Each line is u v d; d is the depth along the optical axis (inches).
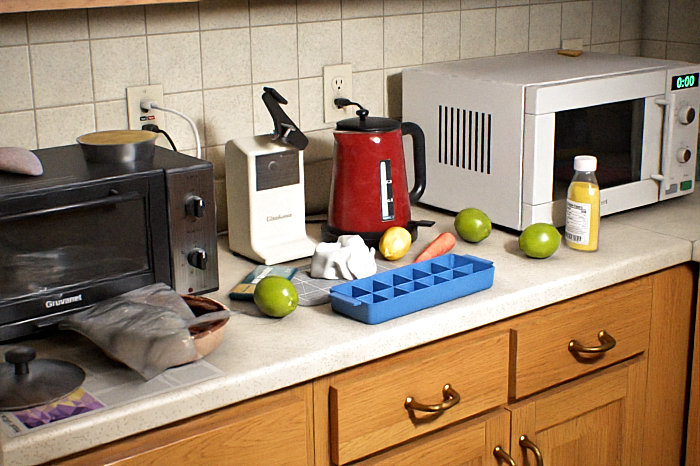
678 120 86.57
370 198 77.01
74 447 51.35
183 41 78.16
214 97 80.65
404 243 74.41
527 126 77.32
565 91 77.79
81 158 66.39
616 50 107.23
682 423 84.53
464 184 83.61
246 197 73.97
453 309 65.58
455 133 83.42
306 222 84.74
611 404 77.53
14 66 71.06
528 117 77.09
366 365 63.02
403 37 90.46
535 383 71.40
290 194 75.56
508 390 70.90
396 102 91.43
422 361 64.63
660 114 85.01
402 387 64.02
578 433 75.53
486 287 68.78
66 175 61.93
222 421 57.22
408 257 75.84
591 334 73.96
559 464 74.81
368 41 88.32
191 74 79.09
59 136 73.92
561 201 79.95
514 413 70.71
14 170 62.18
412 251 77.20
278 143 74.91
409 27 90.63
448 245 75.99
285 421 59.11
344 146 76.97
